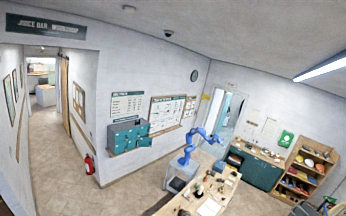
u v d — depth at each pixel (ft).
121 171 8.486
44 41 3.313
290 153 9.218
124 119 7.354
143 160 10.016
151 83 8.041
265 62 6.182
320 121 7.661
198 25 3.601
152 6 2.750
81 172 8.093
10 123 4.441
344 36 1.329
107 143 6.902
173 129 10.881
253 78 10.608
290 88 8.882
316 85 6.773
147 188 8.543
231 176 7.068
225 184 6.411
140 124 7.570
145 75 7.470
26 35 2.822
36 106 14.186
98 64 5.206
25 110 9.934
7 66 4.541
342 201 5.694
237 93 11.588
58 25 3.449
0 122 3.219
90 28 4.361
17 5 2.320
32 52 10.200
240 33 3.281
